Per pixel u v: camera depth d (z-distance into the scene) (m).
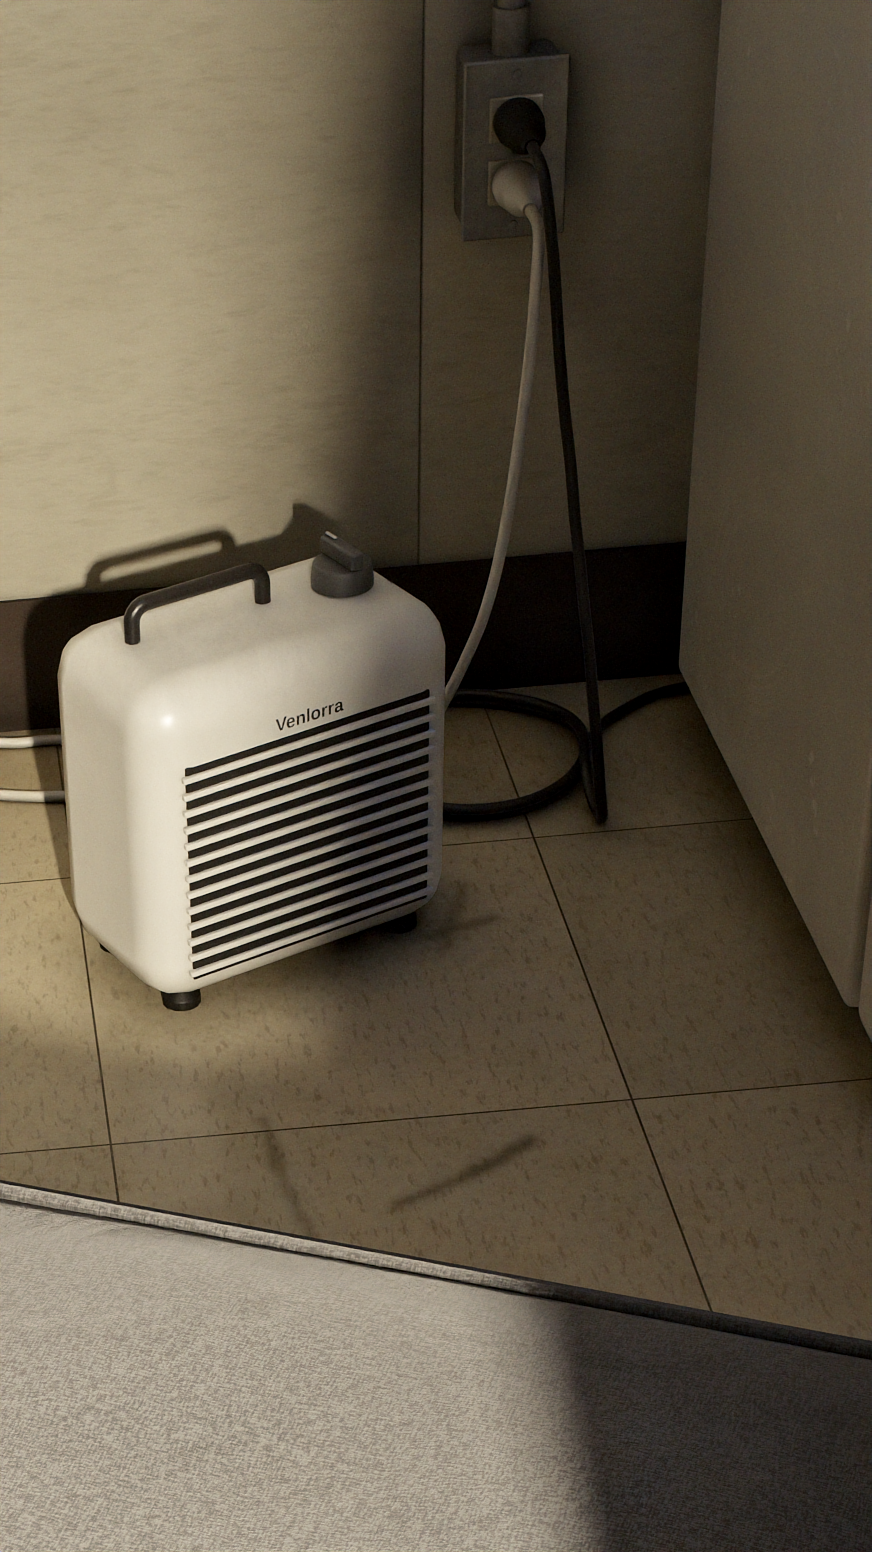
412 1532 0.861
